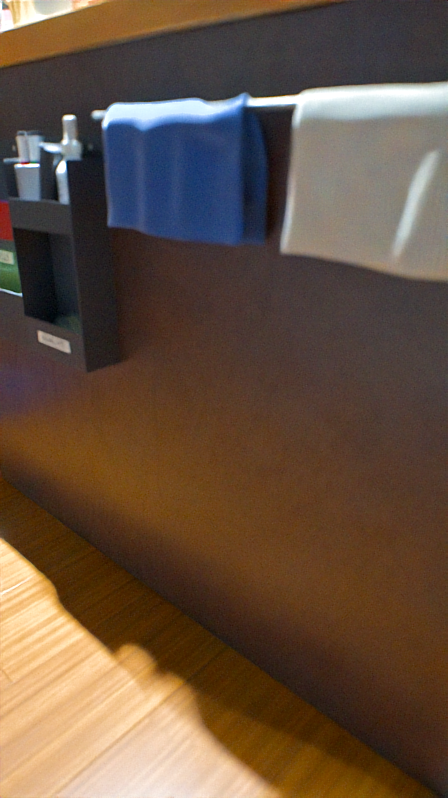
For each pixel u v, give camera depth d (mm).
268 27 543
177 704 825
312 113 491
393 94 443
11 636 940
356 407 609
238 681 862
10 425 1265
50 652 911
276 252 620
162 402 846
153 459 909
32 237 898
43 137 849
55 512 1239
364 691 735
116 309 855
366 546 658
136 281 801
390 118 444
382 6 466
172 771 733
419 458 575
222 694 840
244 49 569
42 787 712
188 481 862
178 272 737
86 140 781
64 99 789
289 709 817
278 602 802
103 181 776
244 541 812
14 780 719
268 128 578
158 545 980
